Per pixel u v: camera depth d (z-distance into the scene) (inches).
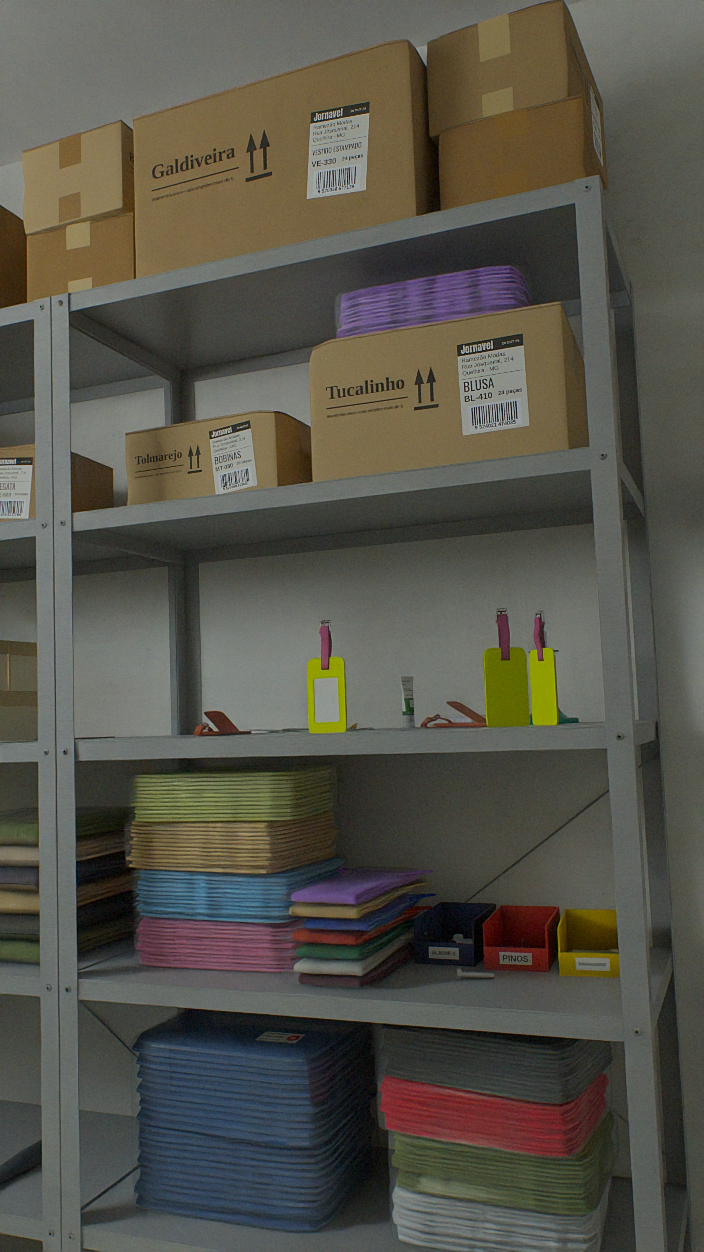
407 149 61.17
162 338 76.86
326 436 63.49
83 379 85.26
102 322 73.41
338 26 75.60
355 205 62.24
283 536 78.01
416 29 76.25
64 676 66.39
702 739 67.44
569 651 71.01
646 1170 51.44
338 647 77.37
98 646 85.29
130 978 64.24
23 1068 85.15
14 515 73.38
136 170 68.69
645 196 71.24
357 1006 57.71
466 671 73.60
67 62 78.56
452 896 72.85
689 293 69.70
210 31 75.64
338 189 62.74
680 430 69.30
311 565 78.66
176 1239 61.27
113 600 85.06
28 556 82.79
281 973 64.10
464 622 73.91
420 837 74.01
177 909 66.02
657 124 71.28
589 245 55.71
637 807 52.80
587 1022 53.08
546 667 61.69
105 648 85.02
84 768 84.97
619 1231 60.30
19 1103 84.56
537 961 62.23
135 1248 61.79
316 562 78.52
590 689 70.31
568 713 70.75
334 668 62.75
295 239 63.68
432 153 64.71
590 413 55.07
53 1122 64.38
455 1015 55.63
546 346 59.27
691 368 69.31
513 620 72.60
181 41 76.63
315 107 63.76
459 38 62.43
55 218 72.25
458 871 72.82
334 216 62.74
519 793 71.61
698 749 67.49
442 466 58.05
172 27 75.05
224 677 80.75
